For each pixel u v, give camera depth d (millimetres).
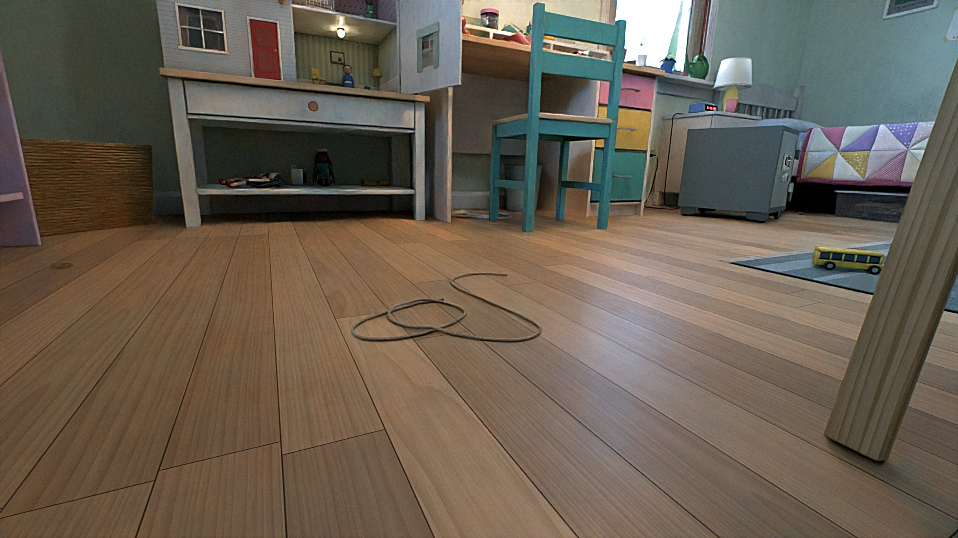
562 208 1941
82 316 614
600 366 505
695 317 686
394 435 365
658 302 760
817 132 2508
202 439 352
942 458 356
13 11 1447
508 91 2288
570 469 330
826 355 555
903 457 356
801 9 3310
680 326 644
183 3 1351
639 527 278
